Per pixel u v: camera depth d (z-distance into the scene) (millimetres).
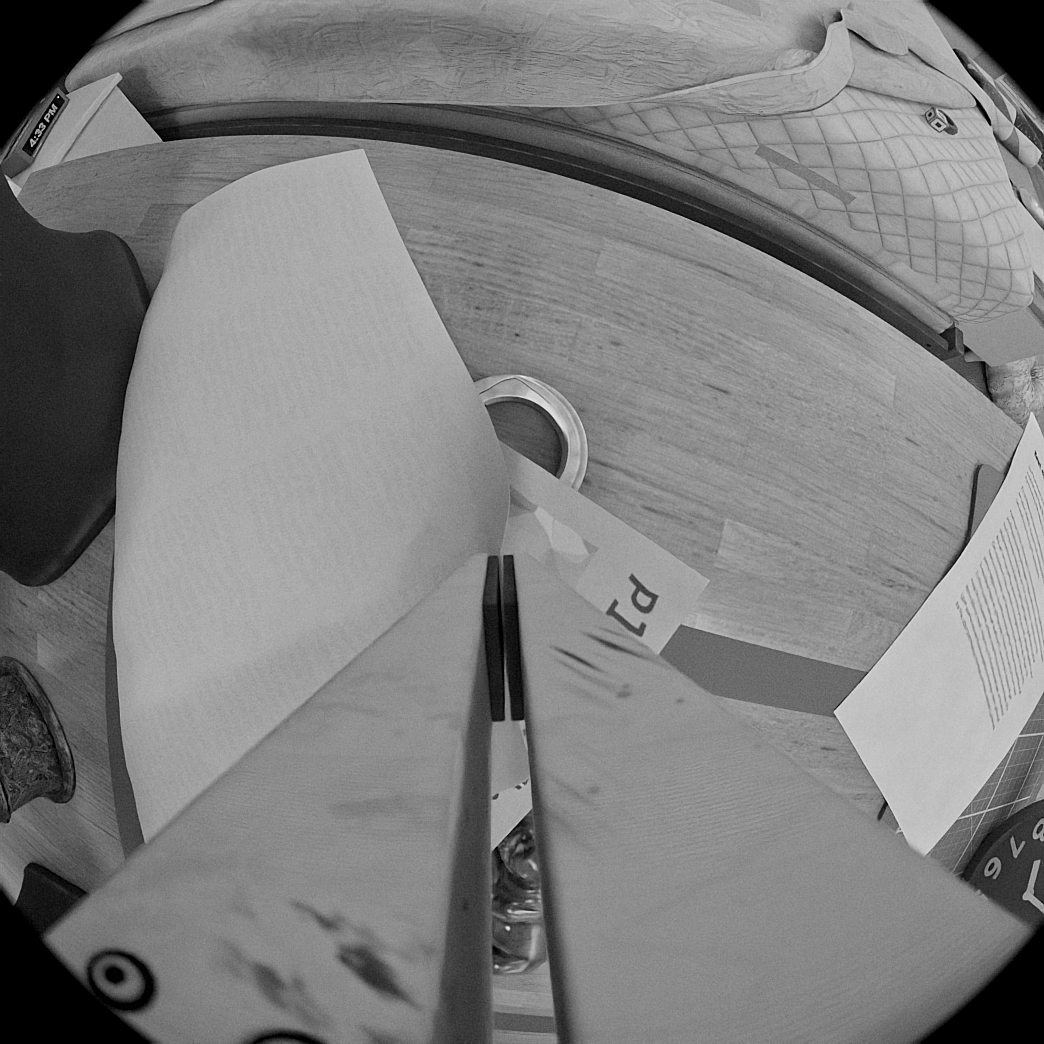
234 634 120
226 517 123
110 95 374
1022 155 639
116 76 346
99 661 142
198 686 114
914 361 166
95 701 142
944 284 655
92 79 377
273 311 131
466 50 510
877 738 167
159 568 114
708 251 158
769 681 162
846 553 164
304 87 583
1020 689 174
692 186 742
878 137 454
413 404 140
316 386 135
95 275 114
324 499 133
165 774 106
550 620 57
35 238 80
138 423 116
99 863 140
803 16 448
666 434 157
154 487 114
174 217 141
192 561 118
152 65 426
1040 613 174
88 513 130
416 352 143
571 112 628
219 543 122
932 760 168
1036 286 665
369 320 142
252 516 126
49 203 131
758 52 398
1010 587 170
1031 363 961
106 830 141
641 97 535
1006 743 174
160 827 102
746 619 161
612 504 156
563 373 155
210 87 548
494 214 152
